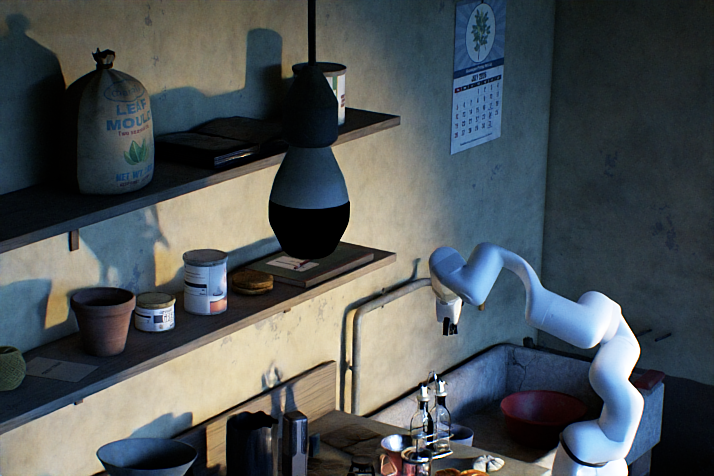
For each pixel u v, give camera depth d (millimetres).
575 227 5647
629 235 5542
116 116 3523
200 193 4137
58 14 3621
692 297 5467
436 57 4943
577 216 5633
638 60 5383
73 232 3772
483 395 5426
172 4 3925
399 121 4366
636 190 5491
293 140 1260
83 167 3535
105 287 3764
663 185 5434
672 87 5340
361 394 4930
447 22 4959
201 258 3958
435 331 5227
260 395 4478
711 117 5290
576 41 5489
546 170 5659
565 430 3849
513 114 5397
